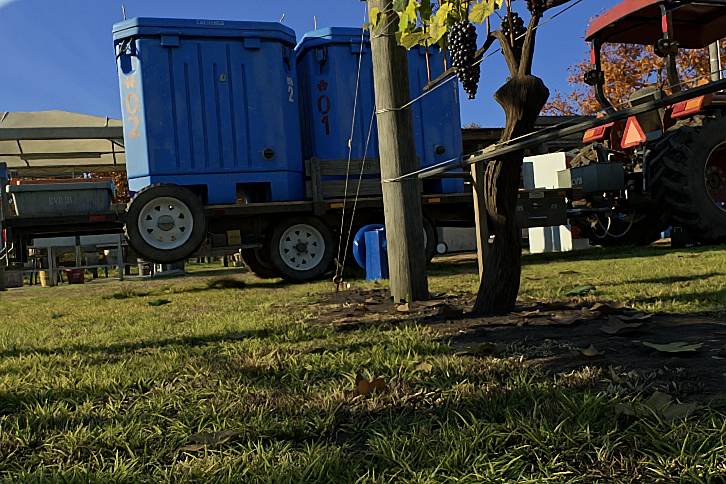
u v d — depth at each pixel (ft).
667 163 18.939
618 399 2.750
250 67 15.068
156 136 14.392
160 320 7.771
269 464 2.270
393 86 8.036
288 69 15.786
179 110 14.555
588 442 2.137
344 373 3.734
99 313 10.016
